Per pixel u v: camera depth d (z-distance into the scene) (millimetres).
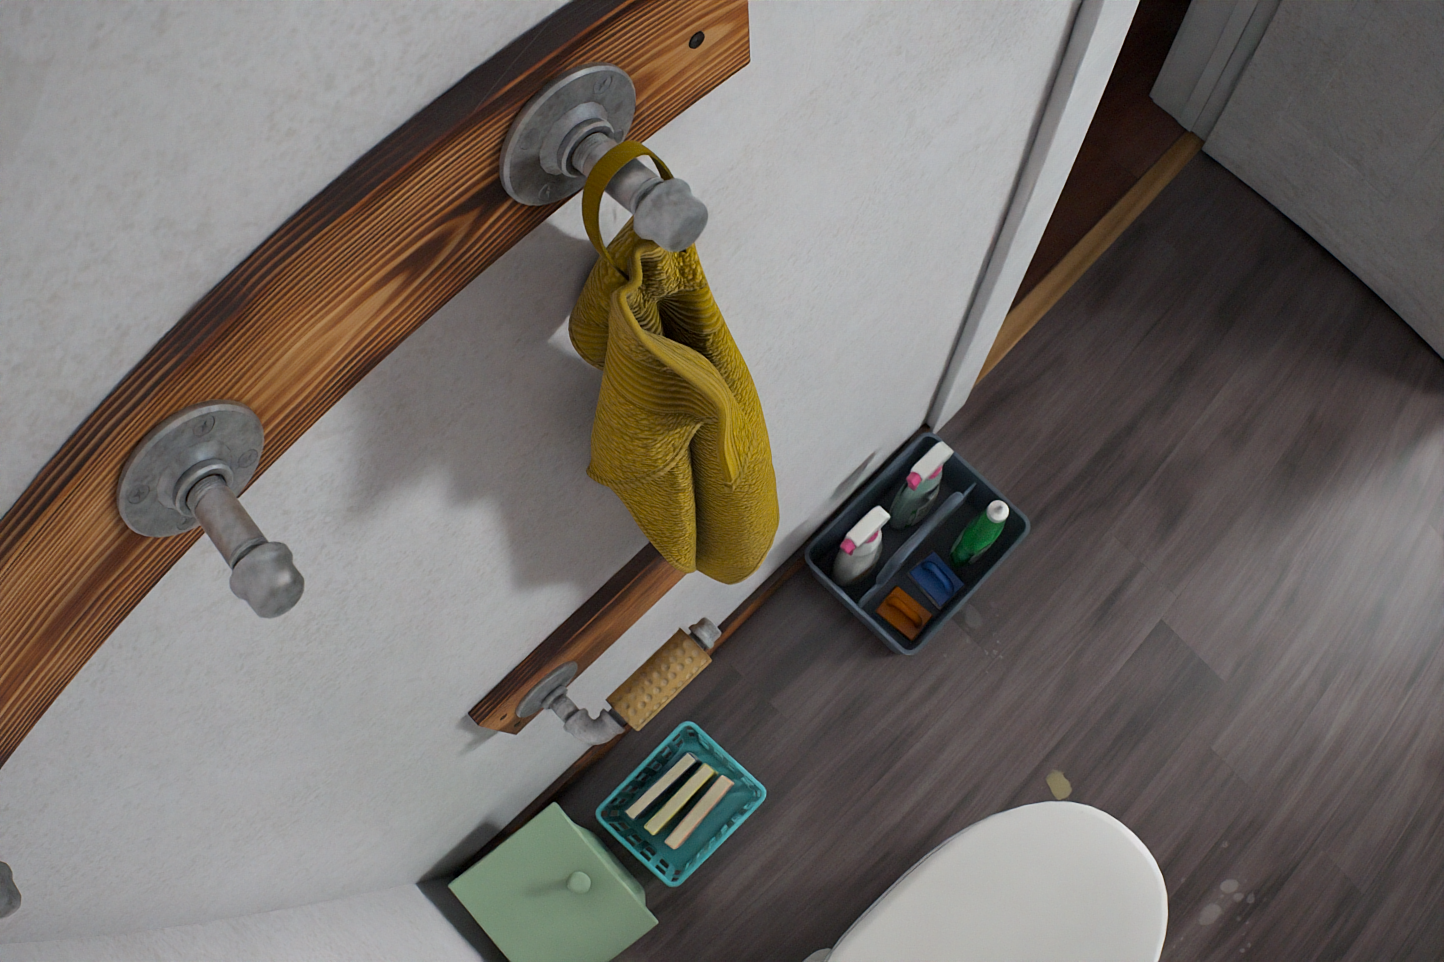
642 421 492
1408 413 1704
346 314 340
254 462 349
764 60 455
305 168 294
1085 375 1755
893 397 1296
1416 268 1619
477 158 332
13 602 286
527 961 1238
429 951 1124
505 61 318
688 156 475
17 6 163
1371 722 1528
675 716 1611
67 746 400
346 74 276
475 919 1259
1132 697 1579
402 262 344
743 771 1464
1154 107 1940
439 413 479
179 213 263
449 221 347
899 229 804
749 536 709
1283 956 1413
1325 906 1433
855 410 1180
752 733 1597
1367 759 1508
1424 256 1577
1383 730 1521
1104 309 1794
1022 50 698
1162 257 1824
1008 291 1290
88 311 258
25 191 207
